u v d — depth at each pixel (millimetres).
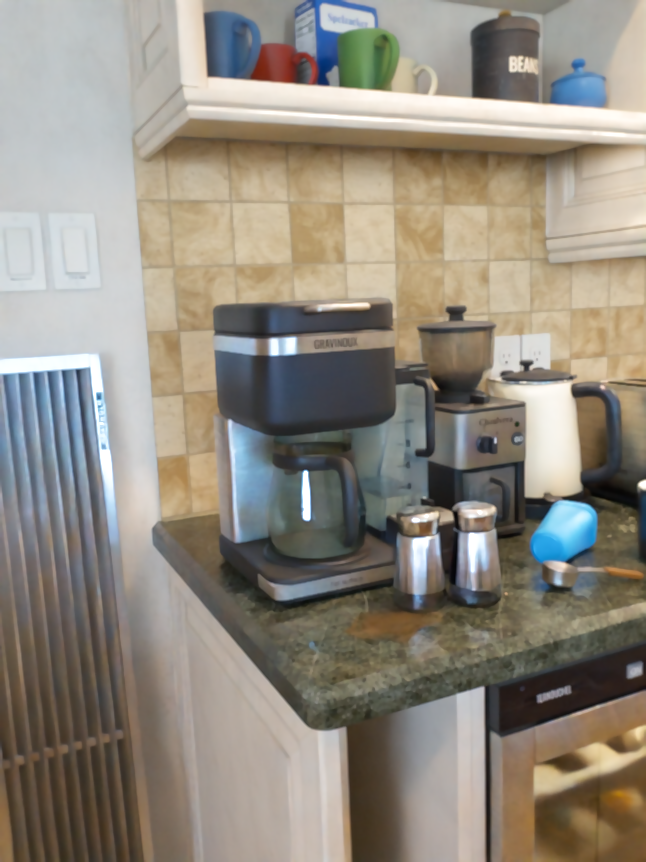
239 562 1010
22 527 1173
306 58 1149
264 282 1312
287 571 926
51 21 1131
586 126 1191
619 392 1268
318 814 792
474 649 787
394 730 984
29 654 1171
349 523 893
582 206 1447
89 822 1217
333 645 806
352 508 890
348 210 1358
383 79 1093
